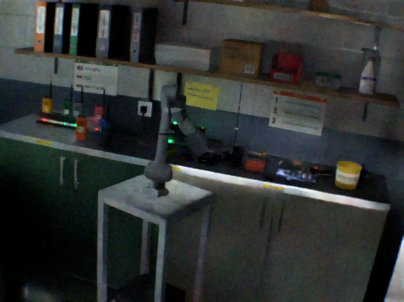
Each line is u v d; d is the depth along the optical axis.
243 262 2.644
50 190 2.858
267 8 2.457
